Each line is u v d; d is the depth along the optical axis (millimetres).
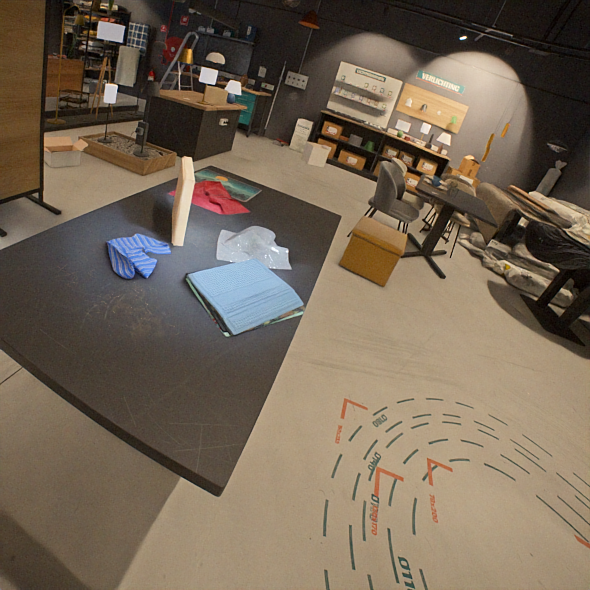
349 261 2654
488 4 4666
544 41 3827
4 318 535
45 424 1025
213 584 784
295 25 5904
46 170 2844
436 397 1642
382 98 5836
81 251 779
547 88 4766
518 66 4811
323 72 6061
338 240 3181
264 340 691
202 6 3487
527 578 998
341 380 1620
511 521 1130
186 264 859
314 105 6353
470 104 5307
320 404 1455
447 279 3075
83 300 641
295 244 1129
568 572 1054
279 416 1349
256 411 531
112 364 533
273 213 1318
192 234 1004
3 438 943
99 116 4888
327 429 1339
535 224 3131
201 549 842
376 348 1910
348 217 3850
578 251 2347
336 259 2815
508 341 2332
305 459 1189
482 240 4246
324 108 6306
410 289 2687
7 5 1499
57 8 7177
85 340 557
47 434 999
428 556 963
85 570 748
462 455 1336
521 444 1465
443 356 1981
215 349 633
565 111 4780
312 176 5066
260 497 1018
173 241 920
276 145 6466
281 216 1313
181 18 6601
